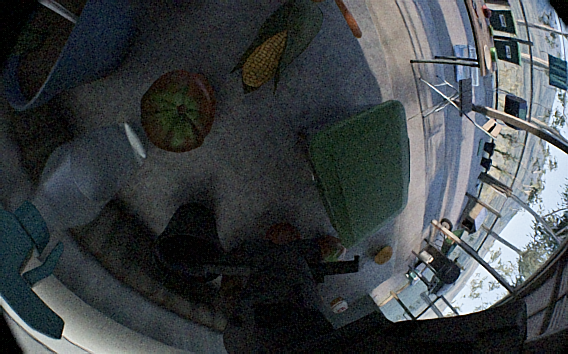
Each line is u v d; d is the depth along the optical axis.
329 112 0.266
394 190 0.256
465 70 1.466
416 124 1.535
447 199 2.749
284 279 0.094
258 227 0.320
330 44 0.212
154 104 0.135
